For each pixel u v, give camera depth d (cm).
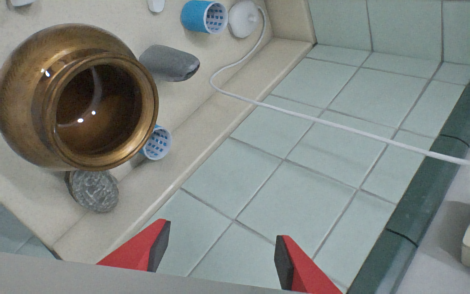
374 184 46.7
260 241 45.7
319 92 63.1
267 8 75.7
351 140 53.1
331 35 70.9
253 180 53.2
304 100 62.8
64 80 35.8
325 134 55.5
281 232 45.7
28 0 43.2
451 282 36.9
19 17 45.6
